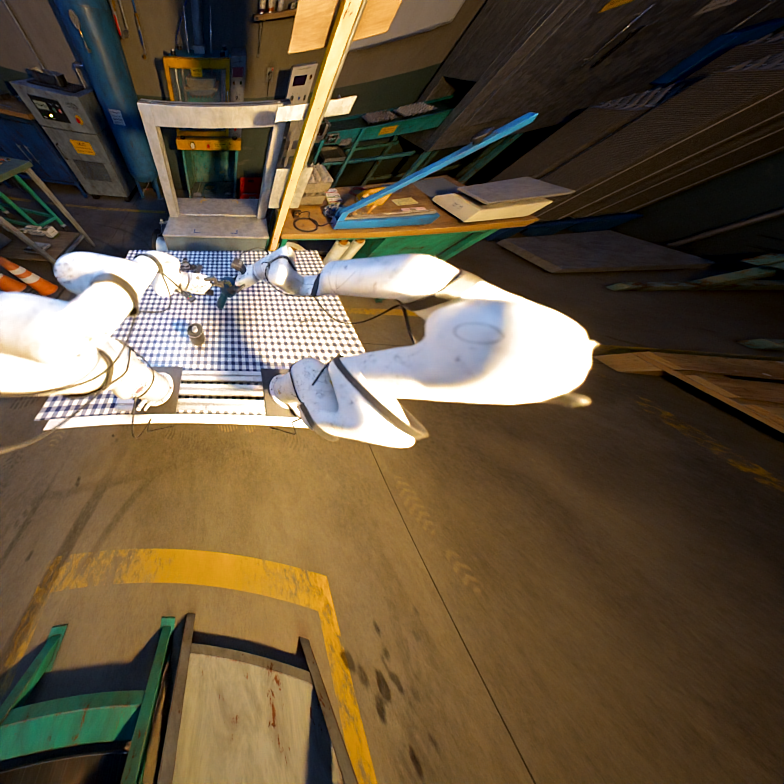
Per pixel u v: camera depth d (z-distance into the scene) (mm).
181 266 1181
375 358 355
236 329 923
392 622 972
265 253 1272
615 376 1557
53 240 2217
